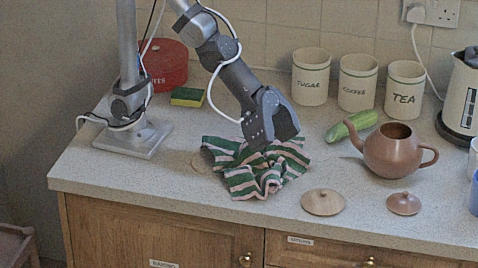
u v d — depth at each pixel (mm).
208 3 2453
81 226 2208
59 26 2624
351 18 2372
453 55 2186
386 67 2427
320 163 2150
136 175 2098
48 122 2838
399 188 2072
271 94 1972
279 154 2123
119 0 2001
